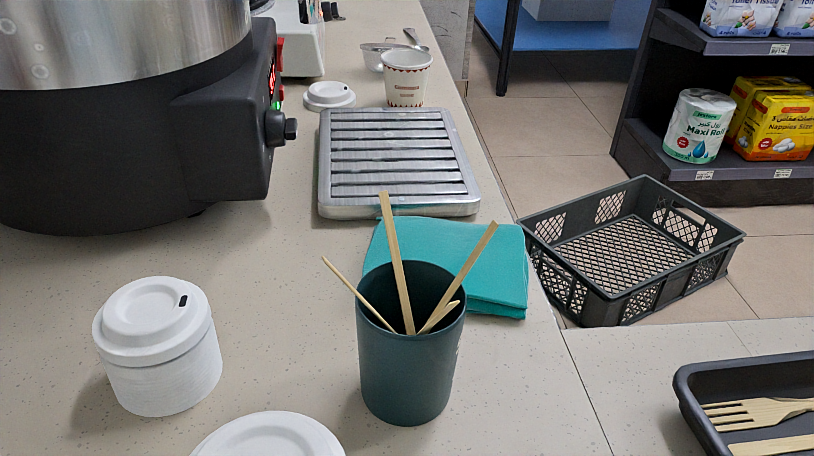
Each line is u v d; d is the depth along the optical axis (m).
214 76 0.460
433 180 0.553
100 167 0.435
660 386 0.394
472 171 0.612
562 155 2.506
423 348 0.314
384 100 0.746
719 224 1.862
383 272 0.357
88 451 0.339
